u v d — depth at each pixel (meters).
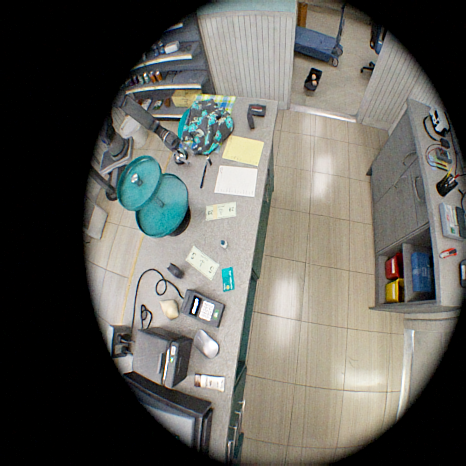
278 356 1.517
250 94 2.232
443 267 0.834
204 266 0.790
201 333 0.695
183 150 0.928
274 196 1.965
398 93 1.827
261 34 1.620
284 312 1.624
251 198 0.890
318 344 1.547
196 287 0.764
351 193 1.986
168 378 0.547
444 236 0.875
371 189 1.999
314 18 3.210
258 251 1.265
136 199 0.582
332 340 1.556
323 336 1.566
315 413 1.379
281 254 1.779
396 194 1.391
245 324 1.437
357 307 1.639
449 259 0.846
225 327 0.719
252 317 1.608
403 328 1.575
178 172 0.933
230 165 0.945
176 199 0.753
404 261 1.243
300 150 2.147
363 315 1.617
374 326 1.587
